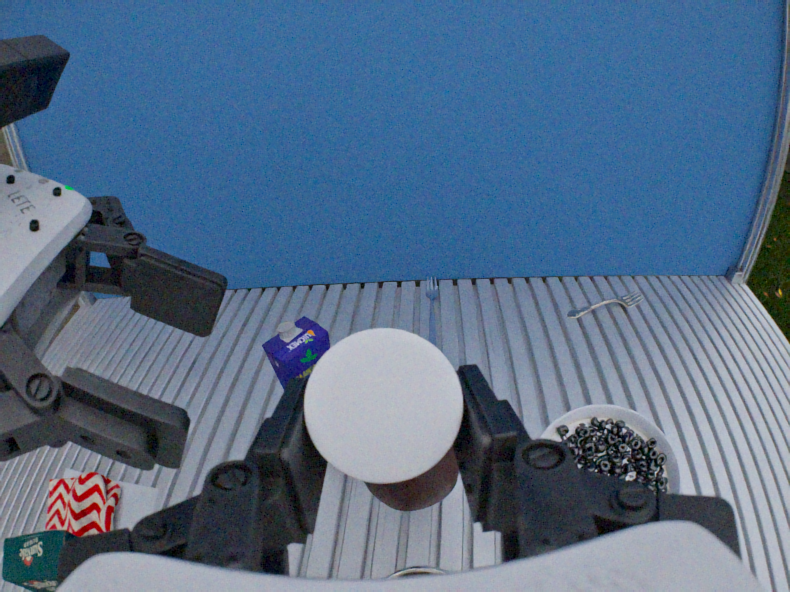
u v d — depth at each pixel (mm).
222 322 575
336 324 535
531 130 412
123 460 80
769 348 327
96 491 312
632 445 259
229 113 436
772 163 302
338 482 342
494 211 499
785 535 128
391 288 586
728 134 319
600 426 283
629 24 275
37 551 115
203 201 534
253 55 380
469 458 84
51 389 65
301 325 295
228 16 339
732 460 237
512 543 63
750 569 134
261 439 73
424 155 459
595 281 533
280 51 376
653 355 392
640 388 359
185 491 337
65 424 67
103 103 412
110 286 123
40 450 376
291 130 451
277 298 607
